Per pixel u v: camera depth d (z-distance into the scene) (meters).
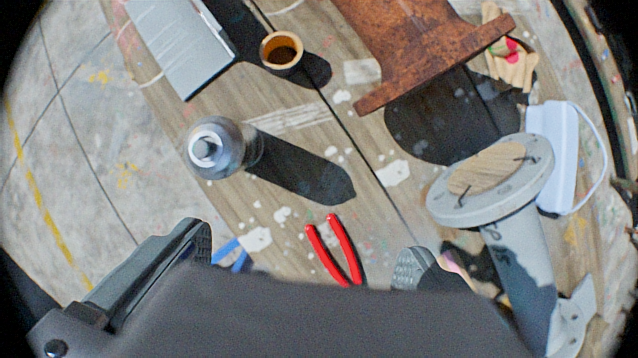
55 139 1.067
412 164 0.448
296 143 0.430
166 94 0.403
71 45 1.001
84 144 1.093
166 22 0.377
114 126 1.097
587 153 1.313
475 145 0.452
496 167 0.322
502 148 0.352
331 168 0.439
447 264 0.472
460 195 0.333
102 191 1.135
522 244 0.322
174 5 0.373
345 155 0.438
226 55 0.396
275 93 0.418
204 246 0.110
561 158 0.367
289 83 0.417
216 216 1.194
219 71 0.401
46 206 1.108
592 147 1.313
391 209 0.455
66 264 1.163
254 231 0.444
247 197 0.436
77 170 1.106
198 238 0.102
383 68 0.302
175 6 0.374
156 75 0.396
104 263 1.183
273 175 0.434
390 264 0.469
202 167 0.263
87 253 1.167
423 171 0.451
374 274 0.469
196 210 1.183
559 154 0.370
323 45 0.412
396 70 0.277
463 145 0.451
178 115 0.410
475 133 0.449
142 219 1.171
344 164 0.440
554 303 0.347
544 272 0.331
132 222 1.169
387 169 0.446
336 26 0.409
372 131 0.436
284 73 0.394
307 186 0.440
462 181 0.354
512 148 0.332
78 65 1.027
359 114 0.311
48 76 1.007
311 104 0.424
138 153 1.129
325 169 0.439
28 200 1.088
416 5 0.243
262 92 0.416
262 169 0.432
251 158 0.346
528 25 0.429
